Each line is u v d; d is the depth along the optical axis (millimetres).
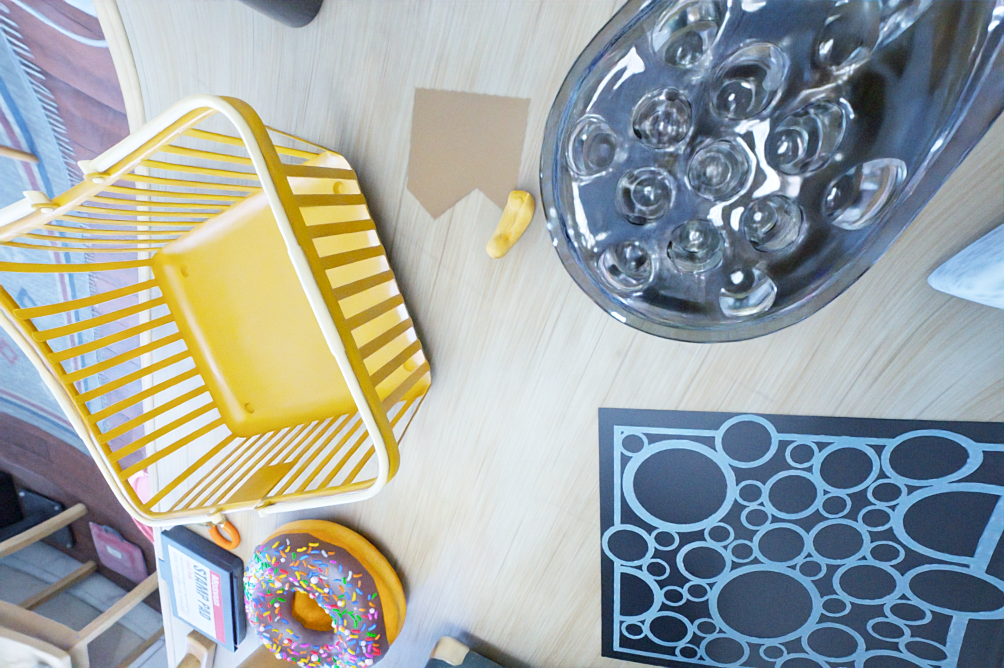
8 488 2359
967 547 200
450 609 317
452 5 183
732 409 210
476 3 180
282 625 310
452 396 253
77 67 1299
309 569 281
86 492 2186
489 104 193
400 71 199
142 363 325
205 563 363
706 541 237
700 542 238
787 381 198
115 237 1499
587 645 290
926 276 169
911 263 169
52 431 2068
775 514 220
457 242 221
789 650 246
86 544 2393
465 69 191
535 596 288
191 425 331
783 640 244
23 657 1761
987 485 189
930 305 172
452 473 273
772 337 193
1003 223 161
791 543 223
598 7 169
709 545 237
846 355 186
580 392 229
